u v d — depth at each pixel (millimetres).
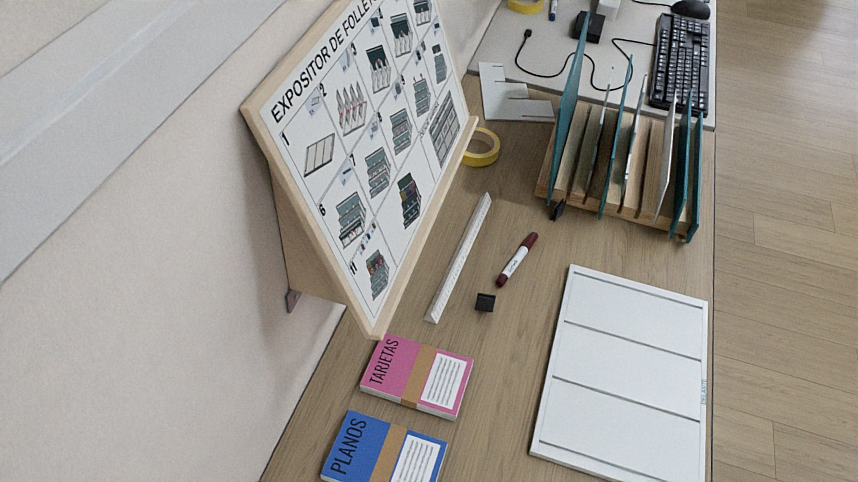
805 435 1923
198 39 385
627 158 1269
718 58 3359
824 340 2167
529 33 1655
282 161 568
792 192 2673
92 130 319
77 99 305
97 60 319
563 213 1227
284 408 876
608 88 1244
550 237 1182
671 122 1269
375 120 724
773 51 3447
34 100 295
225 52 417
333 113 643
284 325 786
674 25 1707
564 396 948
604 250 1169
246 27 434
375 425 891
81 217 386
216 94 494
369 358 983
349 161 673
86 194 327
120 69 327
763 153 2838
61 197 311
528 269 1126
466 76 1517
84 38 331
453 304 1063
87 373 432
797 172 2765
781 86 3218
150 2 360
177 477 610
